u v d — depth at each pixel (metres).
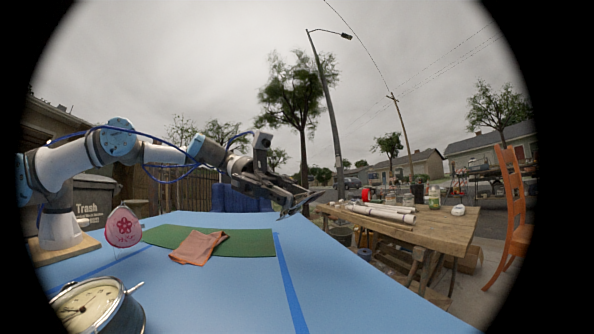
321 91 3.302
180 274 0.161
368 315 0.077
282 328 0.085
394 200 0.608
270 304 0.126
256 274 0.199
